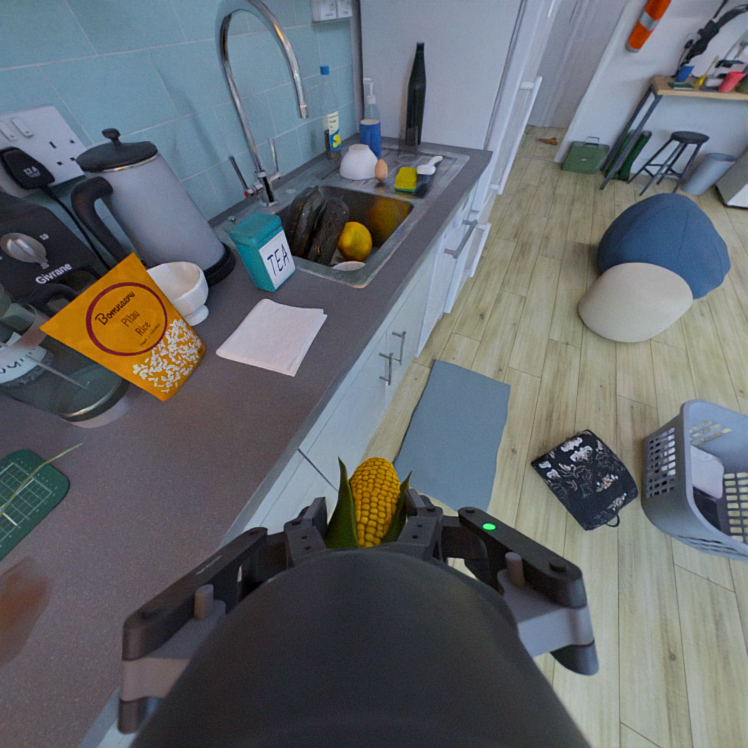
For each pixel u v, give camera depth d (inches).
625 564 39.23
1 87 15.39
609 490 40.18
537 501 44.23
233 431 14.78
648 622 35.64
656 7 86.82
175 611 2.96
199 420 15.21
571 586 2.88
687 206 63.69
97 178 15.43
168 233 18.57
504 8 29.70
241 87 26.69
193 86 23.24
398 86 38.82
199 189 26.70
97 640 10.08
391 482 6.97
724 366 58.79
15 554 11.70
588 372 58.62
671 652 34.01
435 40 33.82
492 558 3.97
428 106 38.98
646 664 33.46
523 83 34.13
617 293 56.17
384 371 35.11
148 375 14.39
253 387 16.41
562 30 131.59
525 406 54.22
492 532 4.07
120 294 12.57
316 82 34.35
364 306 20.39
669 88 85.16
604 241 75.47
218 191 28.43
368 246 32.32
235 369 17.22
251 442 14.40
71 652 9.91
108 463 13.91
